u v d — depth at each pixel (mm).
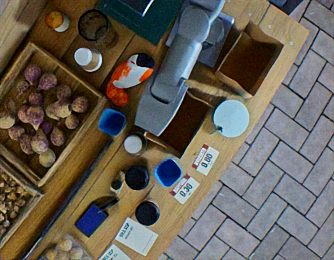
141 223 1167
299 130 1815
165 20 1271
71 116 1314
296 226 1785
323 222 1736
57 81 1378
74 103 1311
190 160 1228
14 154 1403
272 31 1157
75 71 1368
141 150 1215
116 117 1312
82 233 1331
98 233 1313
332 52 1768
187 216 1220
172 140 1250
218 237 1928
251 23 1049
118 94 1282
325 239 1722
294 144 1820
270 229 1836
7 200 1416
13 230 1375
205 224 1952
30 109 1308
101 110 1326
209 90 1220
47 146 1301
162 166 1254
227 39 1206
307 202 1775
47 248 1368
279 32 1149
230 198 1918
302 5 1832
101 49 1343
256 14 1177
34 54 1419
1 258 1422
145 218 1165
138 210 1172
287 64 1137
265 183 1860
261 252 1839
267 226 1839
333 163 1739
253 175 1885
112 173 1310
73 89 1358
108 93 1295
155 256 1245
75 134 1349
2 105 1440
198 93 1231
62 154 1284
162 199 1250
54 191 1371
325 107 1775
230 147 1187
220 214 1929
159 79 953
